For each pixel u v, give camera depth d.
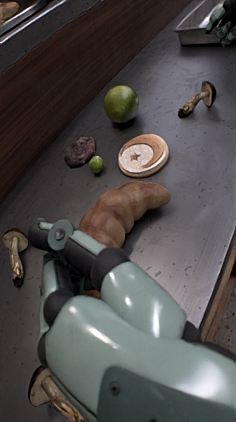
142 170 0.295
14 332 0.230
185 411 0.052
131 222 0.241
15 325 0.235
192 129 0.325
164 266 0.221
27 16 0.381
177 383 0.056
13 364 0.209
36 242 0.110
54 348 0.075
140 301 0.073
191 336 0.070
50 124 0.427
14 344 0.222
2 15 0.478
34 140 0.408
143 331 0.068
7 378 0.203
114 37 0.502
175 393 0.054
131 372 0.060
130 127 0.380
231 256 0.590
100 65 0.491
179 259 0.220
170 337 0.066
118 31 0.507
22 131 0.384
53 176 0.373
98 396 0.062
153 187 0.246
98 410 0.061
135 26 0.550
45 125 0.419
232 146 0.281
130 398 0.057
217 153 0.282
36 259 0.281
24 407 0.183
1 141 0.357
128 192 0.245
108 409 0.059
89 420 0.066
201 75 0.410
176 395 0.054
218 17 0.374
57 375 0.074
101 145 0.377
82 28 0.426
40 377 0.166
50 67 0.394
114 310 0.075
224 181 0.254
